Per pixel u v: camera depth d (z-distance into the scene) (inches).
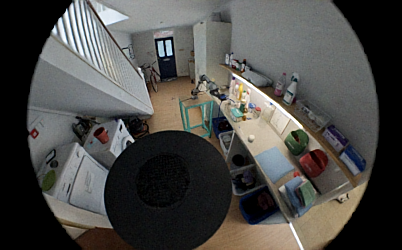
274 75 38.51
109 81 38.25
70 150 23.31
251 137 39.57
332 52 14.58
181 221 19.46
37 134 16.32
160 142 37.92
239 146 60.05
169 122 102.69
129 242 13.63
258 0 29.52
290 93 27.64
